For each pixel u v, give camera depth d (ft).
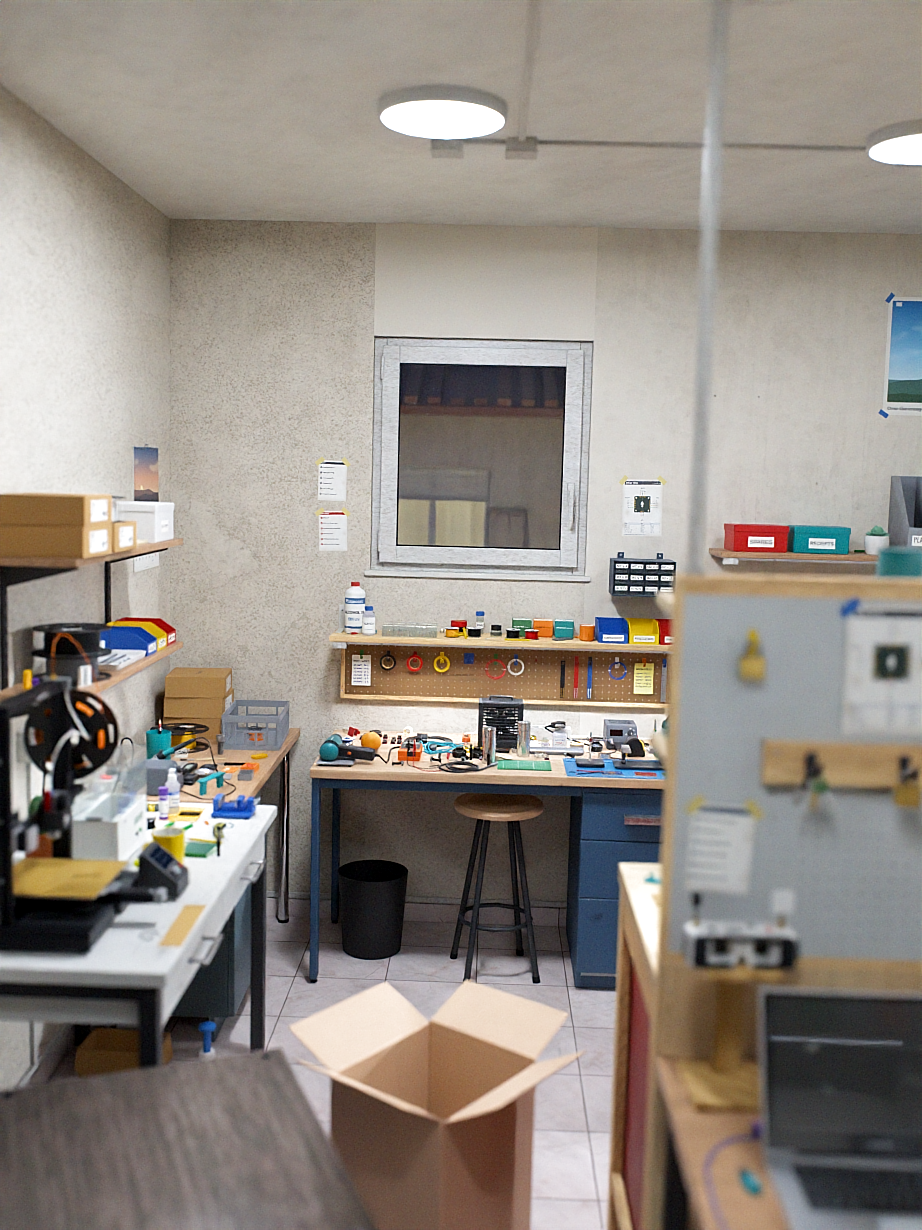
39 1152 6.248
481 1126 8.172
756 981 6.689
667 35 8.161
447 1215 7.949
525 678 14.954
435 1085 9.262
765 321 14.490
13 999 7.925
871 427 14.590
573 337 14.572
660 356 14.568
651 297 14.496
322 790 15.258
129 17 8.085
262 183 12.657
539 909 15.306
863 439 14.607
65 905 8.387
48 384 10.762
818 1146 5.711
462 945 14.617
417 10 7.835
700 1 7.570
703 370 6.367
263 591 15.006
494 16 7.903
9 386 9.900
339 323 14.630
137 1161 6.188
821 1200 5.332
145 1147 6.318
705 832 6.602
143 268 13.536
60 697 8.915
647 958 7.199
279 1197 5.914
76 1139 6.377
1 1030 10.114
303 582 14.980
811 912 6.642
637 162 11.439
